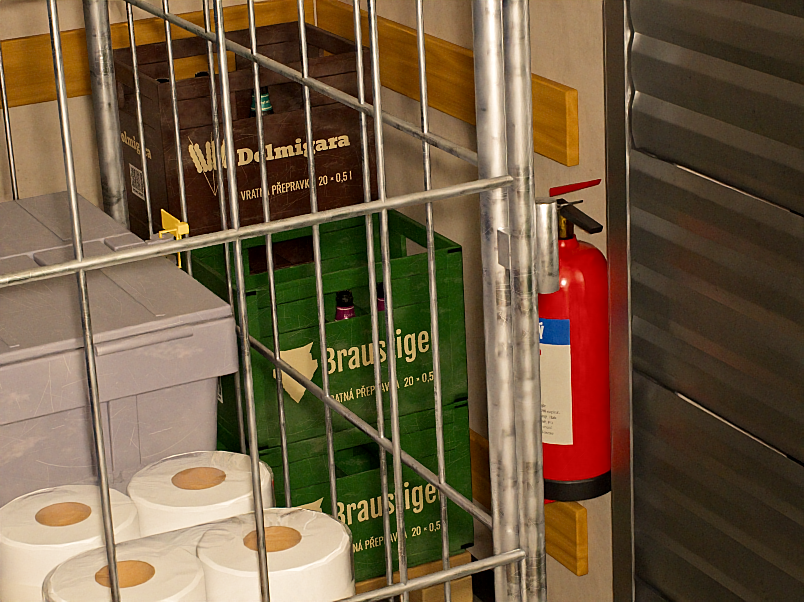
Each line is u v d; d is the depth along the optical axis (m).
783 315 2.694
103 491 1.235
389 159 3.816
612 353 3.051
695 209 2.831
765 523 2.812
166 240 1.840
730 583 2.927
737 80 2.702
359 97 1.490
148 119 3.546
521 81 1.279
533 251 1.319
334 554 1.440
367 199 1.515
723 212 2.771
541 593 1.399
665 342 2.974
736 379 2.829
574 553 3.421
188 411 1.696
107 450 1.674
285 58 3.891
